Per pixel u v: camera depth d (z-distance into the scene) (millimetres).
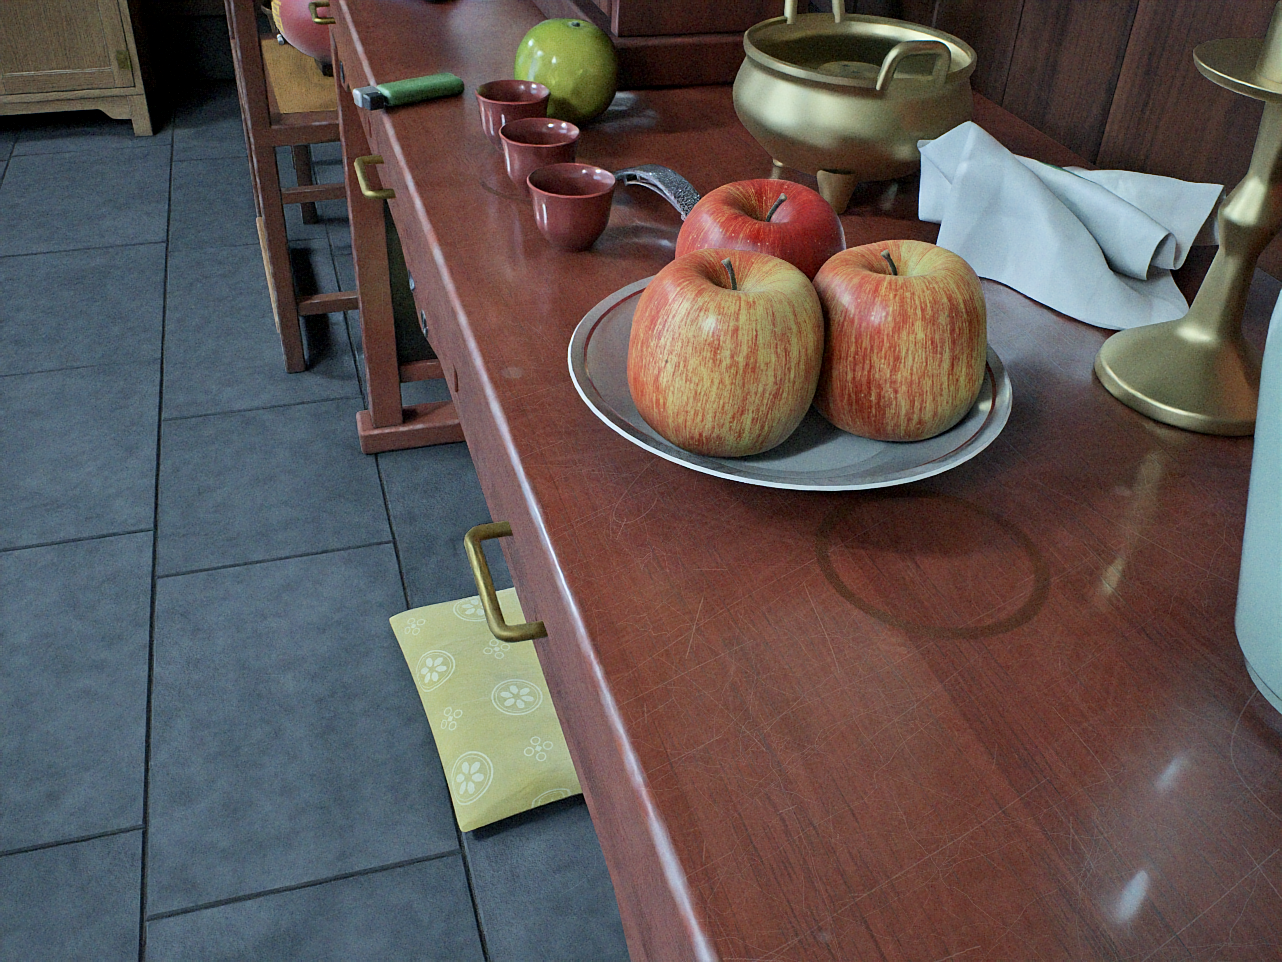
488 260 624
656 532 442
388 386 2059
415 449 2139
